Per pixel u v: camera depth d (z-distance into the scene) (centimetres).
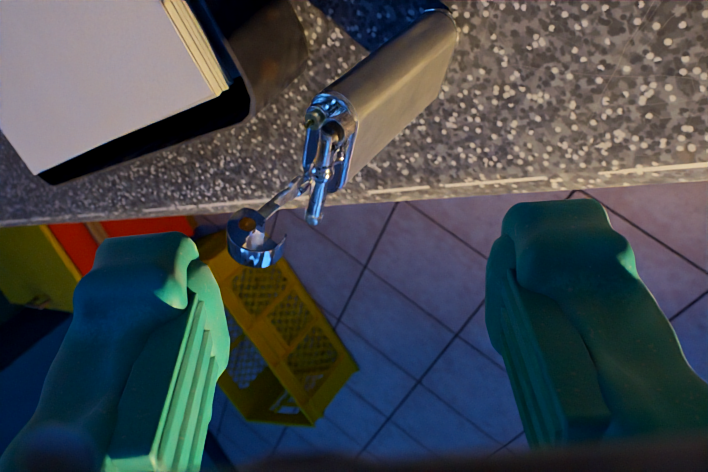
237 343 224.4
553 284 8.4
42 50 24.9
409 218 154.8
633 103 17.4
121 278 8.6
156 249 9.2
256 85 20.1
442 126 21.6
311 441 263.5
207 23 21.0
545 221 8.9
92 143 26.9
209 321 9.6
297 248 189.6
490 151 21.0
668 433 6.3
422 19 18.5
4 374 252.5
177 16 19.7
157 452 6.8
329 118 15.2
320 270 189.2
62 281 189.9
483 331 162.8
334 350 209.7
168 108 22.2
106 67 23.0
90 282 8.6
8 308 303.8
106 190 38.9
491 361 167.9
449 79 20.4
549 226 8.7
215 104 26.4
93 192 40.1
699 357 129.3
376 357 198.7
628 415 6.4
